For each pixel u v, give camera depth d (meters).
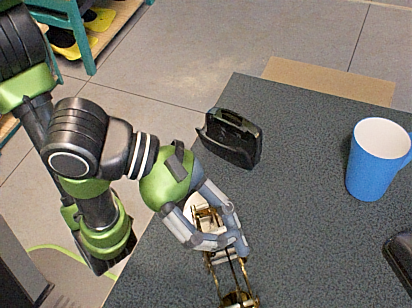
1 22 0.717
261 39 2.431
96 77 2.346
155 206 0.573
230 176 0.839
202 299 0.695
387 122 0.749
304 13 2.547
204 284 0.710
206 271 0.724
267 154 0.864
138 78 2.313
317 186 0.809
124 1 2.653
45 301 1.310
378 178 0.723
